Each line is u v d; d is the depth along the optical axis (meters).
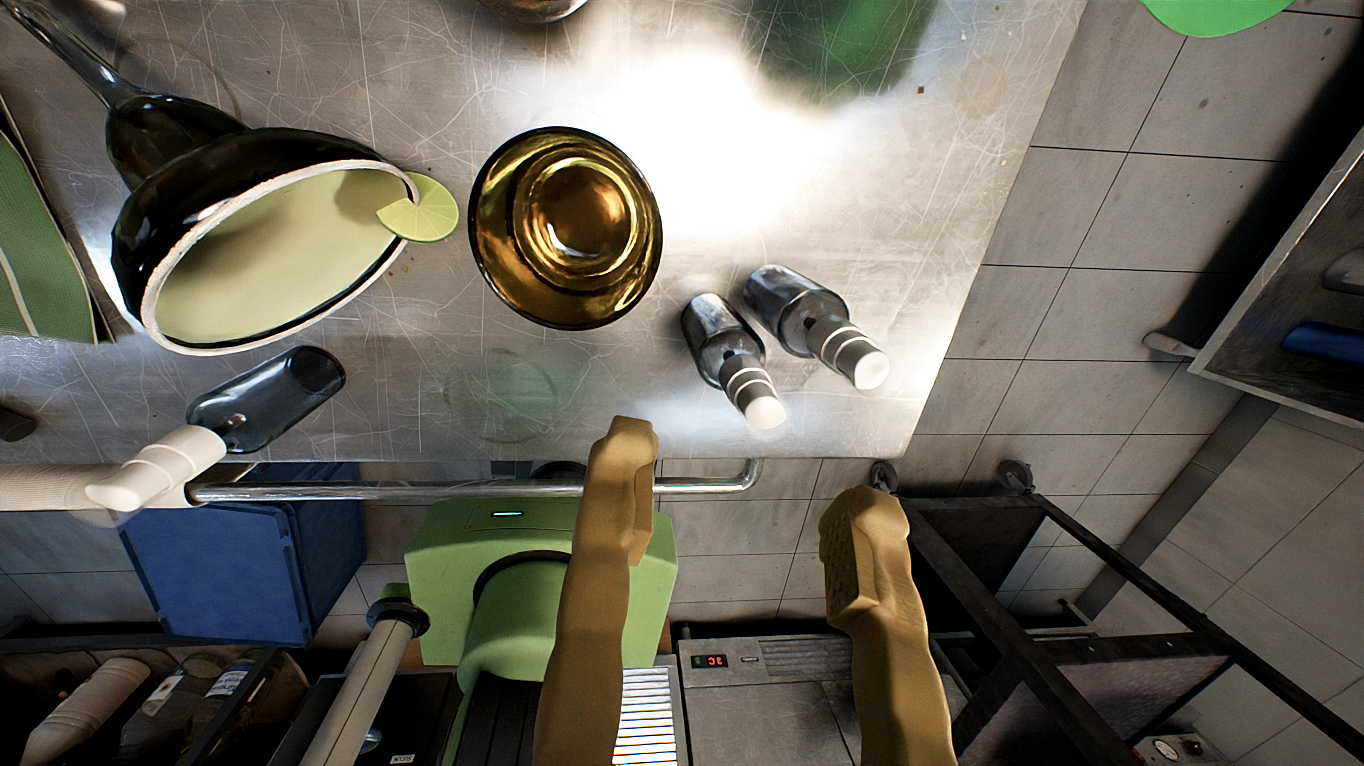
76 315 0.231
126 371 0.256
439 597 0.569
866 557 0.113
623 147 0.218
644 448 0.120
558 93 0.205
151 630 1.640
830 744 1.391
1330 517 1.285
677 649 1.689
